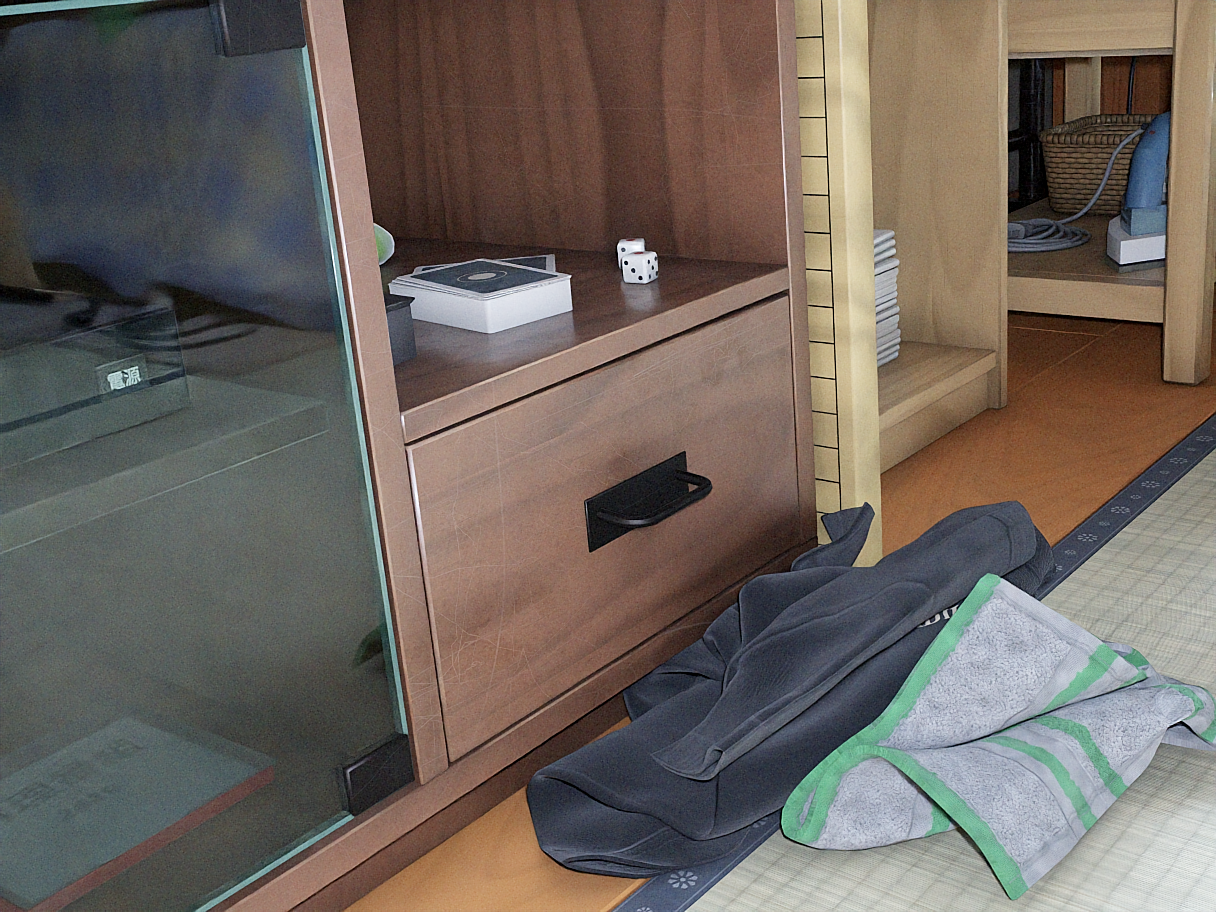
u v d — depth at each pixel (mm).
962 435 1276
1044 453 1216
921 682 719
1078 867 688
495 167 972
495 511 686
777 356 851
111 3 503
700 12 834
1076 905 662
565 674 743
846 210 850
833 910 673
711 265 865
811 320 888
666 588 800
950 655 728
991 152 1261
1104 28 1307
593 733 834
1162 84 1924
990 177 1269
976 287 1309
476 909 696
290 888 621
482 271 808
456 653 679
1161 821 717
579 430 724
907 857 707
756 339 832
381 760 652
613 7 872
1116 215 1663
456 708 685
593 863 717
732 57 830
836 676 693
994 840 664
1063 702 736
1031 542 784
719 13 826
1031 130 1964
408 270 930
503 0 924
